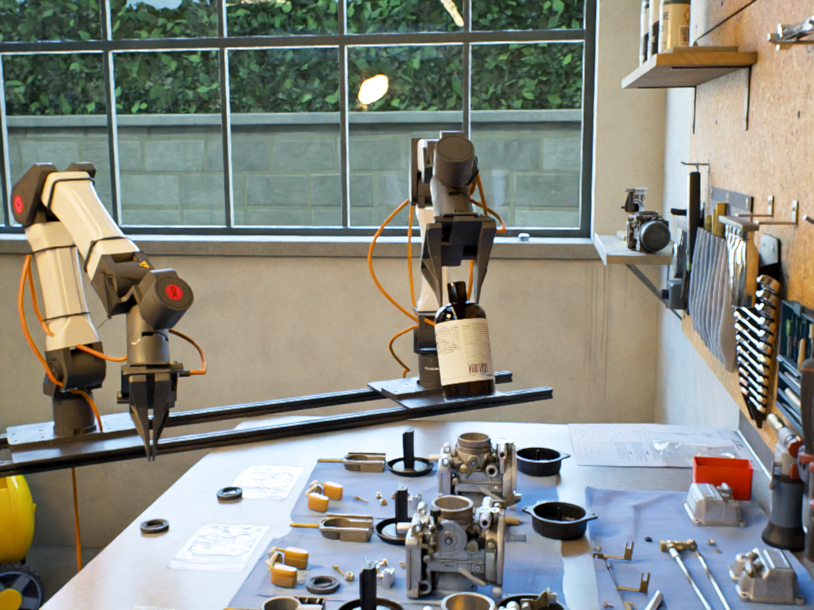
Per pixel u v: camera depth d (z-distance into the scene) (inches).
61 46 124.34
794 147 47.95
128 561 44.03
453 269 117.11
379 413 65.25
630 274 114.19
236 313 122.03
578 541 45.89
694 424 85.80
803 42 42.98
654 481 53.95
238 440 61.10
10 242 123.52
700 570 42.49
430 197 66.88
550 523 45.74
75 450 56.88
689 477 54.56
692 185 72.37
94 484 128.97
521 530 47.20
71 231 54.88
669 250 92.48
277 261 120.11
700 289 67.96
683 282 75.99
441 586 40.20
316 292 120.07
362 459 57.24
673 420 99.14
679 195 97.54
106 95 124.67
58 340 57.02
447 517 39.77
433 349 69.45
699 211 72.64
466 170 53.51
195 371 51.33
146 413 49.25
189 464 126.49
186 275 122.13
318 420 63.55
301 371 122.10
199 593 40.83
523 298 116.49
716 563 43.30
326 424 63.67
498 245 114.66
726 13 66.49
